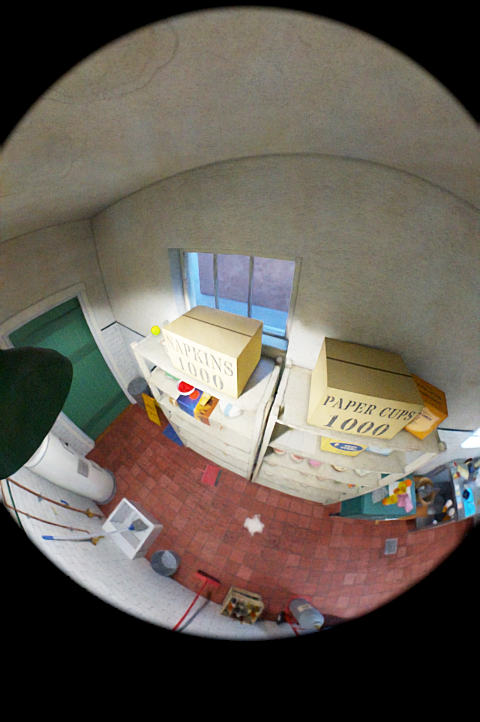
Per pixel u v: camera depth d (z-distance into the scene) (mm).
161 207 850
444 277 421
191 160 565
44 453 524
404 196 386
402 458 614
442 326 498
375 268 575
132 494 1229
